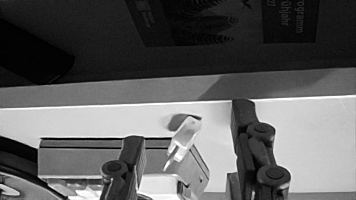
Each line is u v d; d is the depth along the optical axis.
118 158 0.225
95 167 0.325
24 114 0.316
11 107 0.311
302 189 0.397
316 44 0.460
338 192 0.394
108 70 0.565
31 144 0.375
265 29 0.448
